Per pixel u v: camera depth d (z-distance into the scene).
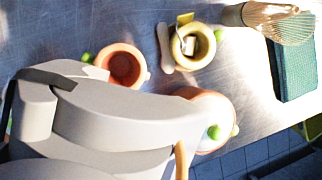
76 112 0.067
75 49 0.244
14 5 0.218
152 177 0.073
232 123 0.229
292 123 0.347
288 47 0.285
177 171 0.085
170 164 0.105
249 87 0.309
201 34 0.240
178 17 0.238
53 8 0.228
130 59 0.245
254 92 0.313
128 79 0.243
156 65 0.270
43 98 0.063
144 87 0.274
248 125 0.326
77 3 0.232
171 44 0.235
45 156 0.058
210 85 0.294
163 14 0.256
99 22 0.243
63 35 0.237
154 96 0.108
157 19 0.256
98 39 0.247
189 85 0.287
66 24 0.235
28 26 0.227
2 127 0.076
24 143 0.060
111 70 0.250
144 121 0.073
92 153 0.067
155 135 0.079
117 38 0.252
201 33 0.238
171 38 0.245
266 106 0.325
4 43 0.225
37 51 0.235
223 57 0.288
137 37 0.256
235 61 0.293
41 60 0.239
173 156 0.097
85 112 0.066
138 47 0.260
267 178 1.427
